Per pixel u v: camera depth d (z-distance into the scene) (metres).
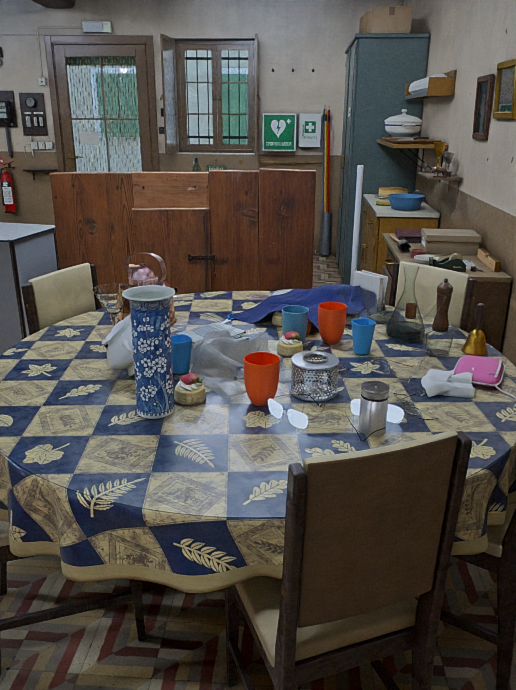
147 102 6.278
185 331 1.971
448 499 1.116
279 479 1.207
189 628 1.808
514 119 2.621
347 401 1.541
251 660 1.703
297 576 1.041
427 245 2.979
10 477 1.257
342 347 1.902
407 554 1.124
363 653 1.245
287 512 1.004
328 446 1.329
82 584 1.974
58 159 6.531
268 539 1.109
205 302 2.350
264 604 1.278
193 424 1.420
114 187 2.722
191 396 1.500
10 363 1.759
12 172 6.628
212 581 1.122
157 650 1.732
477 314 1.827
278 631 1.128
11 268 2.923
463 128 3.460
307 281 2.799
